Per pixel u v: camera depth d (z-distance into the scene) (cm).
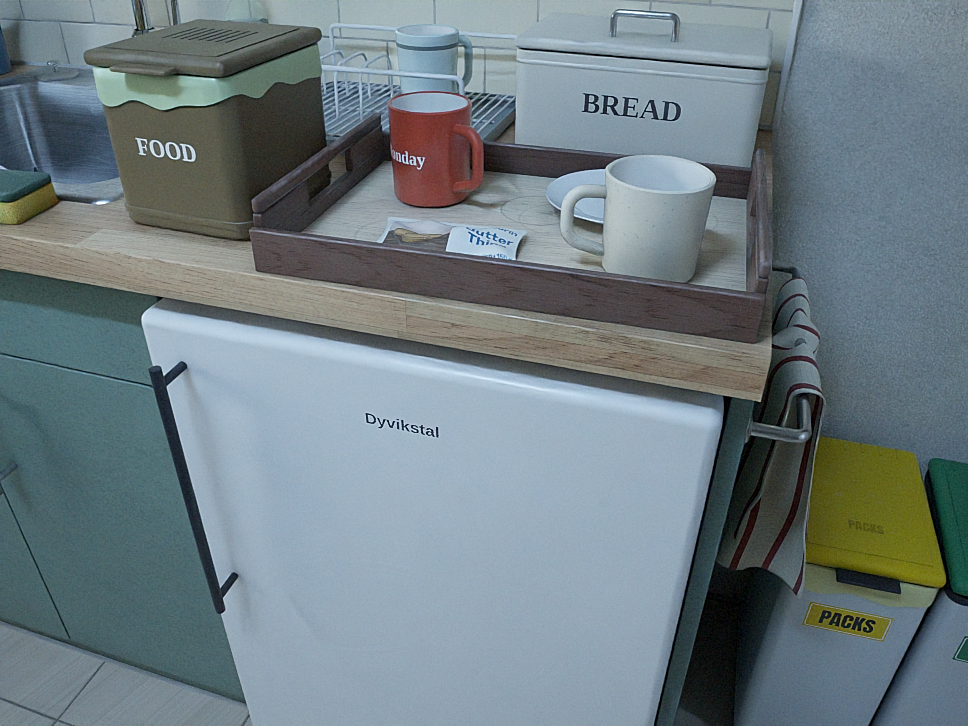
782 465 84.1
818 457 117.9
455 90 98.7
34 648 141.1
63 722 129.2
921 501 110.1
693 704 133.5
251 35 72.3
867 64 97.9
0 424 98.7
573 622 79.3
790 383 73.1
